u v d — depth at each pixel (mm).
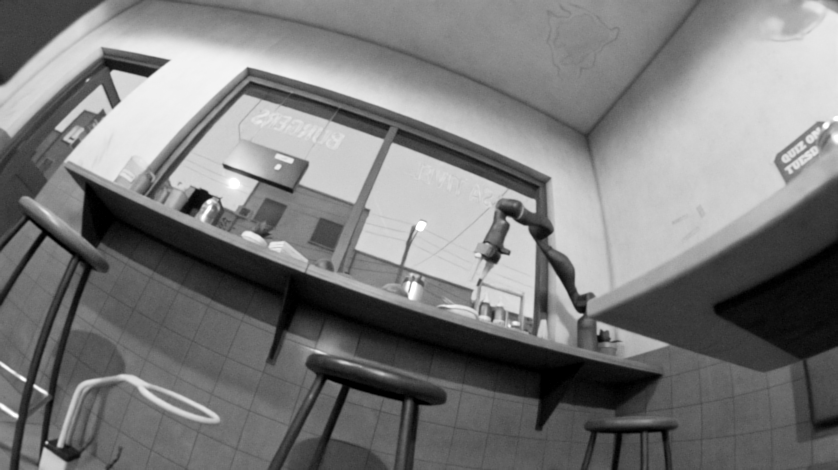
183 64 1612
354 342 1146
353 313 1133
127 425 714
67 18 104
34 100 1105
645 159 1680
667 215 1400
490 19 1909
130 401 761
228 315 1046
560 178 2032
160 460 704
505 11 1832
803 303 170
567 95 2240
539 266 1694
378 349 1159
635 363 1086
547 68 2105
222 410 876
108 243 987
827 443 303
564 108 2344
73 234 445
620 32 1685
